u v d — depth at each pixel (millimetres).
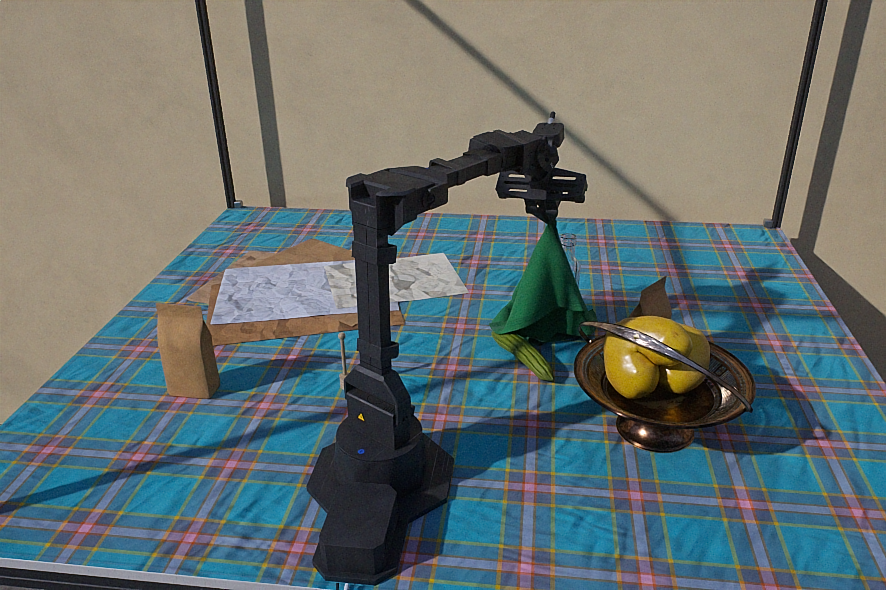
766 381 1324
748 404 1058
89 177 2200
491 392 1305
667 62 1851
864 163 1902
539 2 1824
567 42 1859
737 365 1183
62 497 1089
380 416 1036
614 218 2054
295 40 1941
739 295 1606
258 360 1405
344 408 1270
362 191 942
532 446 1176
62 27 2003
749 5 1769
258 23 1933
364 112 2006
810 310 1545
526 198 1263
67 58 2041
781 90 1847
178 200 2198
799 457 1145
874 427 1207
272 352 1429
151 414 1262
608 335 1178
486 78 1924
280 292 1636
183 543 1009
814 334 1461
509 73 1911
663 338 1120
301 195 2140
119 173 2182
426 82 1948
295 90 2002
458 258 1789
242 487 1103
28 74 2077
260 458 1159
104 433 1219
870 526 1019
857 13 1748
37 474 1134
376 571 944
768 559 971
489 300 1601
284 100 2018
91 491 1100
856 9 1744
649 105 1903
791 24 1776
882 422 1218
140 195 2206
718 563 967
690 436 1183
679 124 1916
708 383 1194
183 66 2010
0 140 2181
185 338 1249
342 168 2087
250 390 1320
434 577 953
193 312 1244
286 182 2128
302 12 1906
